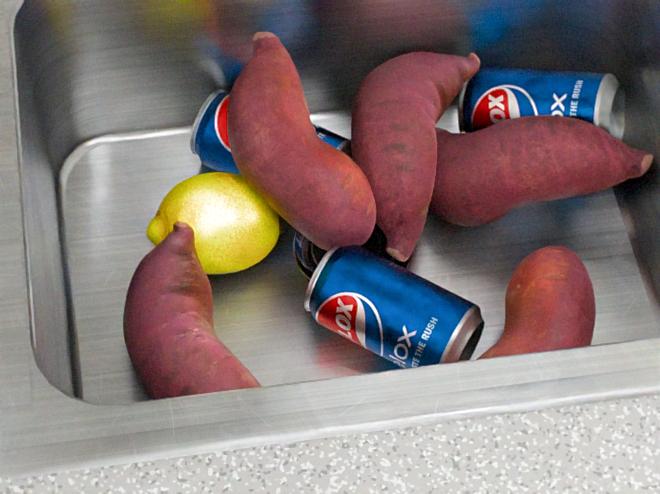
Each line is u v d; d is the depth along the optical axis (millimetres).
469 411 960
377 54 1266
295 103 1162
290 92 1165
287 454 944
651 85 1197
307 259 1225
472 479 939
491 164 1178
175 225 1134
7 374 964
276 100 1156
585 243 1245
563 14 1264
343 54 1259
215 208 1165
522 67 1305
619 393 971
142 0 1181
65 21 1182
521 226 1252
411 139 1182
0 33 1115
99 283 1208
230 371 1102
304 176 1138
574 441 956
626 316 1209
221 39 1225
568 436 957
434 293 1140
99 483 929
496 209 1196
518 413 965
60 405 954
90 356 1172
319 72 1271
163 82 1251
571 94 1221
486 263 1231
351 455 945
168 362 1098
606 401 972
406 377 973
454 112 1314
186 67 1242
